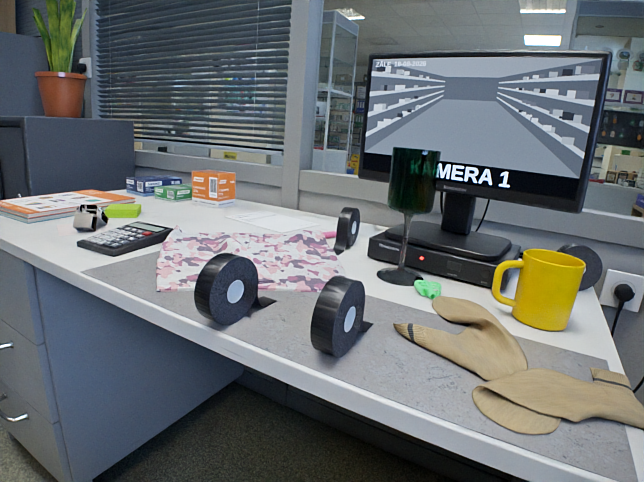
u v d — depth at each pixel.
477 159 0.695
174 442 1.201
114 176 1.440
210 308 0.429
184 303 0.513
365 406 0.361
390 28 6.667
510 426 0.321
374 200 1.081
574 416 0.327
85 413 0.899
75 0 1.600
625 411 0.327
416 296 0.599
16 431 1.003
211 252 0.715
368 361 0.412
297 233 0.849
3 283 0.808
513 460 0.299
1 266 0.795
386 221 1.086
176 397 1.169
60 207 0.901
